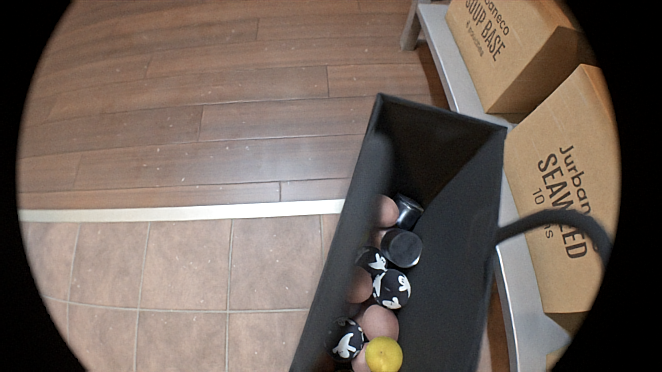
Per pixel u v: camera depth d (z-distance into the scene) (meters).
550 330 0.345
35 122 0.708
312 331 0.100
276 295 0.523
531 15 0.346
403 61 0.768
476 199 0.292
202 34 0.827
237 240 0.567
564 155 0.319
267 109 0.702
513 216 0.420
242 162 0.641
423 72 0.751
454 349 0.227
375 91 0.723
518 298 0.368
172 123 0.688
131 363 0.465
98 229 0.575
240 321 0.504
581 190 0.294
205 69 0.763
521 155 0.404
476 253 0.247
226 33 0.825
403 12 0.862
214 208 0.592
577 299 0.290
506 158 0.442
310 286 0.530
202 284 0.531
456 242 0.310
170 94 0.728
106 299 0.514
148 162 0.643
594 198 0.273
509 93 0.443
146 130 0.681
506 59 0.421
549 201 0.351
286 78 0.744
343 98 0.714
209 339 0.490
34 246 0.552
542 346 0.337
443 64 0.553
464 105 0.509
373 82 0.736
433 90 0.725
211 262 0.549
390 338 0.356
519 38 0.383
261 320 0.505
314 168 0.633
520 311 0.361
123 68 0.778
